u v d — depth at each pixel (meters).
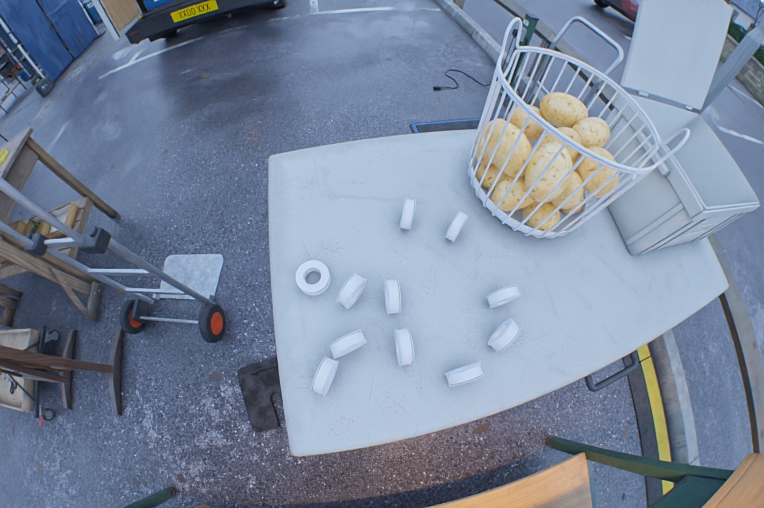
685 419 0.792
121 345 1.074
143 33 1.982
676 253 0.480
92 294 1.131
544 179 0.356
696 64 0.336
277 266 0.474
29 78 3.191
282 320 0.435
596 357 0.397
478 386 0.390
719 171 0.408
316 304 0.447
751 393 0.514
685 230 0.379
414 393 0.388
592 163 0.356
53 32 2.302
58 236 1.046
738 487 0.160
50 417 0.862
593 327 0.420
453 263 0.475
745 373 0.571
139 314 1.066
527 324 0.428
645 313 0.424
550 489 0.650
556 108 0.422
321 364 0.365
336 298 0.451
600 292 0.447
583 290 0.450
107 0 1.293
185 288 0.938
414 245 0.490
